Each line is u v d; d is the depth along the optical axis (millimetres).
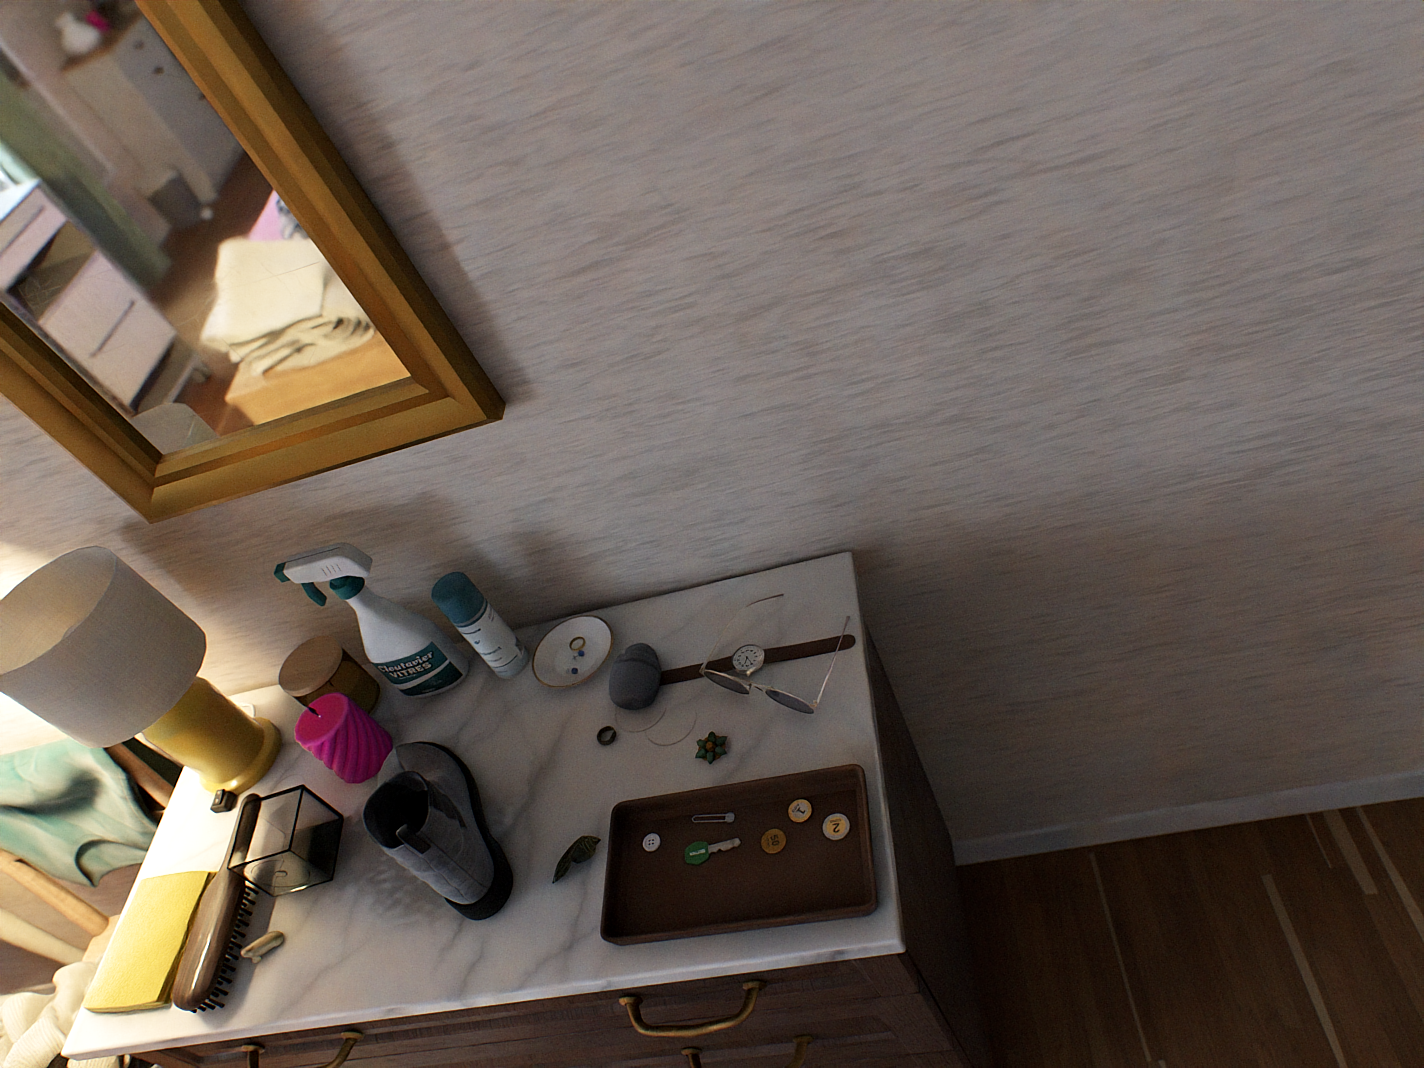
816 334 936
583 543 1144
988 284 896
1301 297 904
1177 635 1266
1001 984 1568
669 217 849
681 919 901
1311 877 1519
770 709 1026
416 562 1168
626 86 769
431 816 893
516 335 937
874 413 1005
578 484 1077
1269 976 1453
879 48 748
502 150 806
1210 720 1407
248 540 1142
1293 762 1488
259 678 1339
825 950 842
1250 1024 1422
